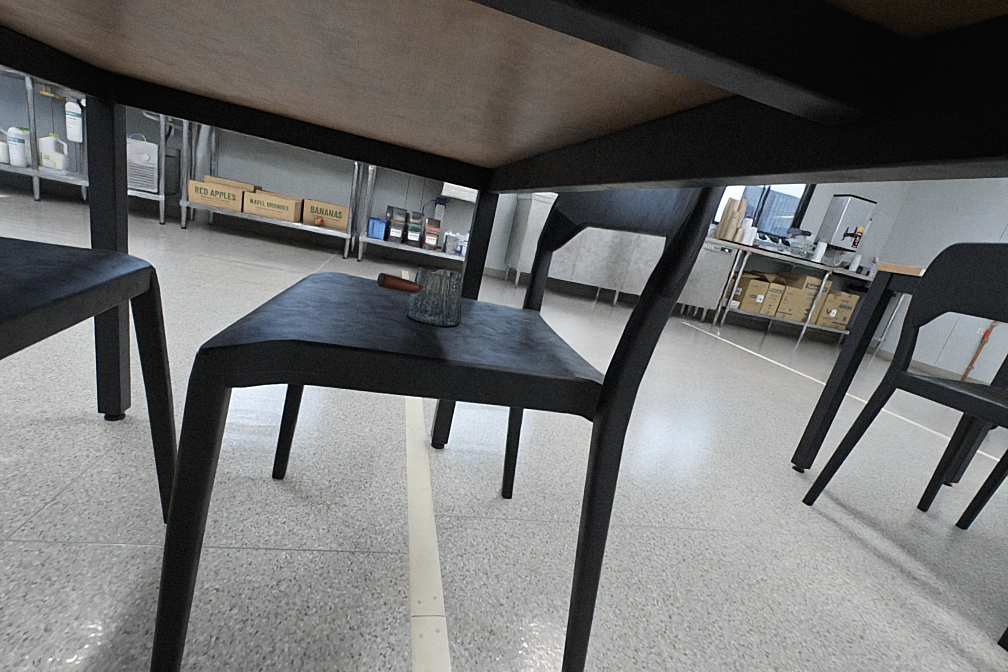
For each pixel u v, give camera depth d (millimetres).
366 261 4059
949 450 1403
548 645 693
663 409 1889
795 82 177
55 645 547
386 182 4392
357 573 746
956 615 982
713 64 173
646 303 445
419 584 749
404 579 755
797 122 229
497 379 490
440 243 4676
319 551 773
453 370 475
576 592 552
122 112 847
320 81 501
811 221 5429
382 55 357
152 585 648
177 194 3955
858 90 183
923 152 172
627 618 777
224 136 4017
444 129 628
